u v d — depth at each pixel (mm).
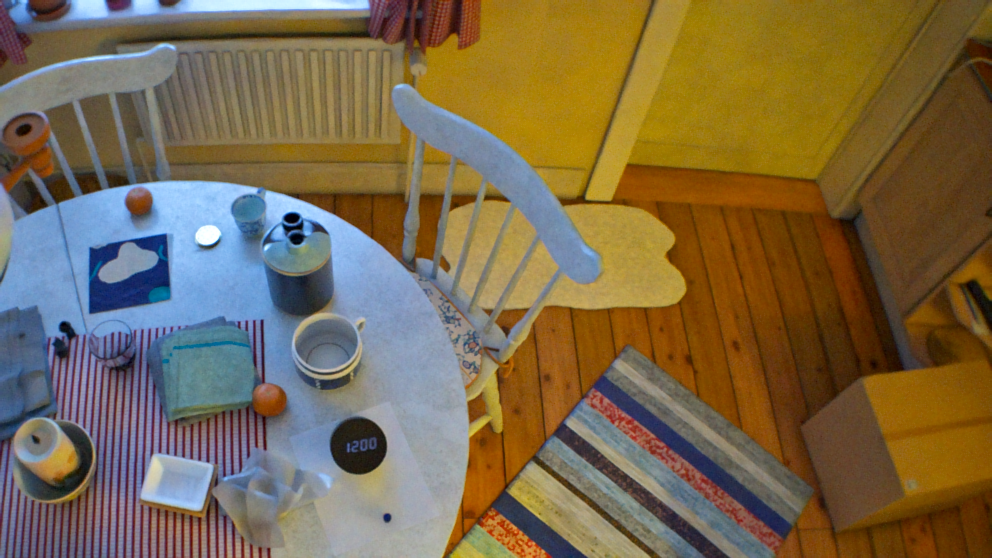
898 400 1871
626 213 2538
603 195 2539
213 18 1790
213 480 1293
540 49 1997
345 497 1325
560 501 2106
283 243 1338
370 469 1293
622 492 2120
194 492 1297
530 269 2428
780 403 2254
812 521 2093
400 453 1361
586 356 2308
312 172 2456
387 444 1367
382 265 1529
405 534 1299
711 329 2361
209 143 2263
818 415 2115
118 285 1499
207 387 1368
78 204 1590
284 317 1474
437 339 1459
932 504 1971
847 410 1973
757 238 2527
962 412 1861
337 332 1423
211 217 1575
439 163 2440
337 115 2167
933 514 2103
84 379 1410
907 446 1815
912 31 1969
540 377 2274
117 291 1493
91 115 2204
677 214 2557
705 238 2517
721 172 2642
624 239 2490
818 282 2456
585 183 2515
